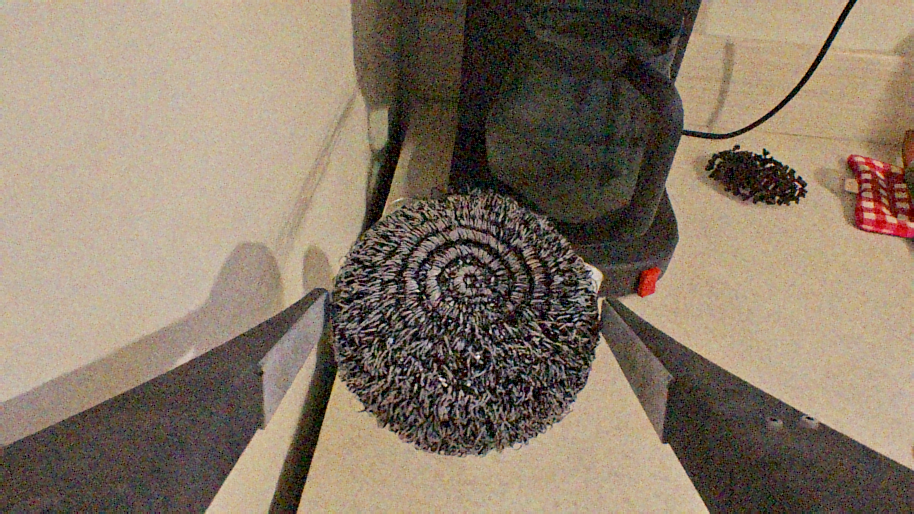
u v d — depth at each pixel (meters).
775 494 0.082
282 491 0.362
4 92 0.119
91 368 0.157
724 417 0.102
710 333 0.441
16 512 0.070
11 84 0.120
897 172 0.626
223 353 0.124
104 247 0.157
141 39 0.164
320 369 0.432
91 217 0.150
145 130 0.171
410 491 0.332
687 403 0.112
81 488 0.076
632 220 0.380
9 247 0.124
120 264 0.165
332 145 0.398
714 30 0.644
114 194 0.159
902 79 0.642
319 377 0.432
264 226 0.280
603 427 0.372
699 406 0.108
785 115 0.679
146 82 0.169
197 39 0.196
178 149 0.191
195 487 0.094
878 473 0.085
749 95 0.667
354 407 0.371
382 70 0.566
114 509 0.073
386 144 0.641
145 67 0.168
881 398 0.406
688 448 0.111
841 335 0.449
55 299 0.140
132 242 0.170
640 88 0.353
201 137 0.206
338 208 0.436
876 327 0.459
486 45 0.509
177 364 0.206
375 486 0.333
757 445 0.092
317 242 0.384
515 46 0.507
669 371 0.124
